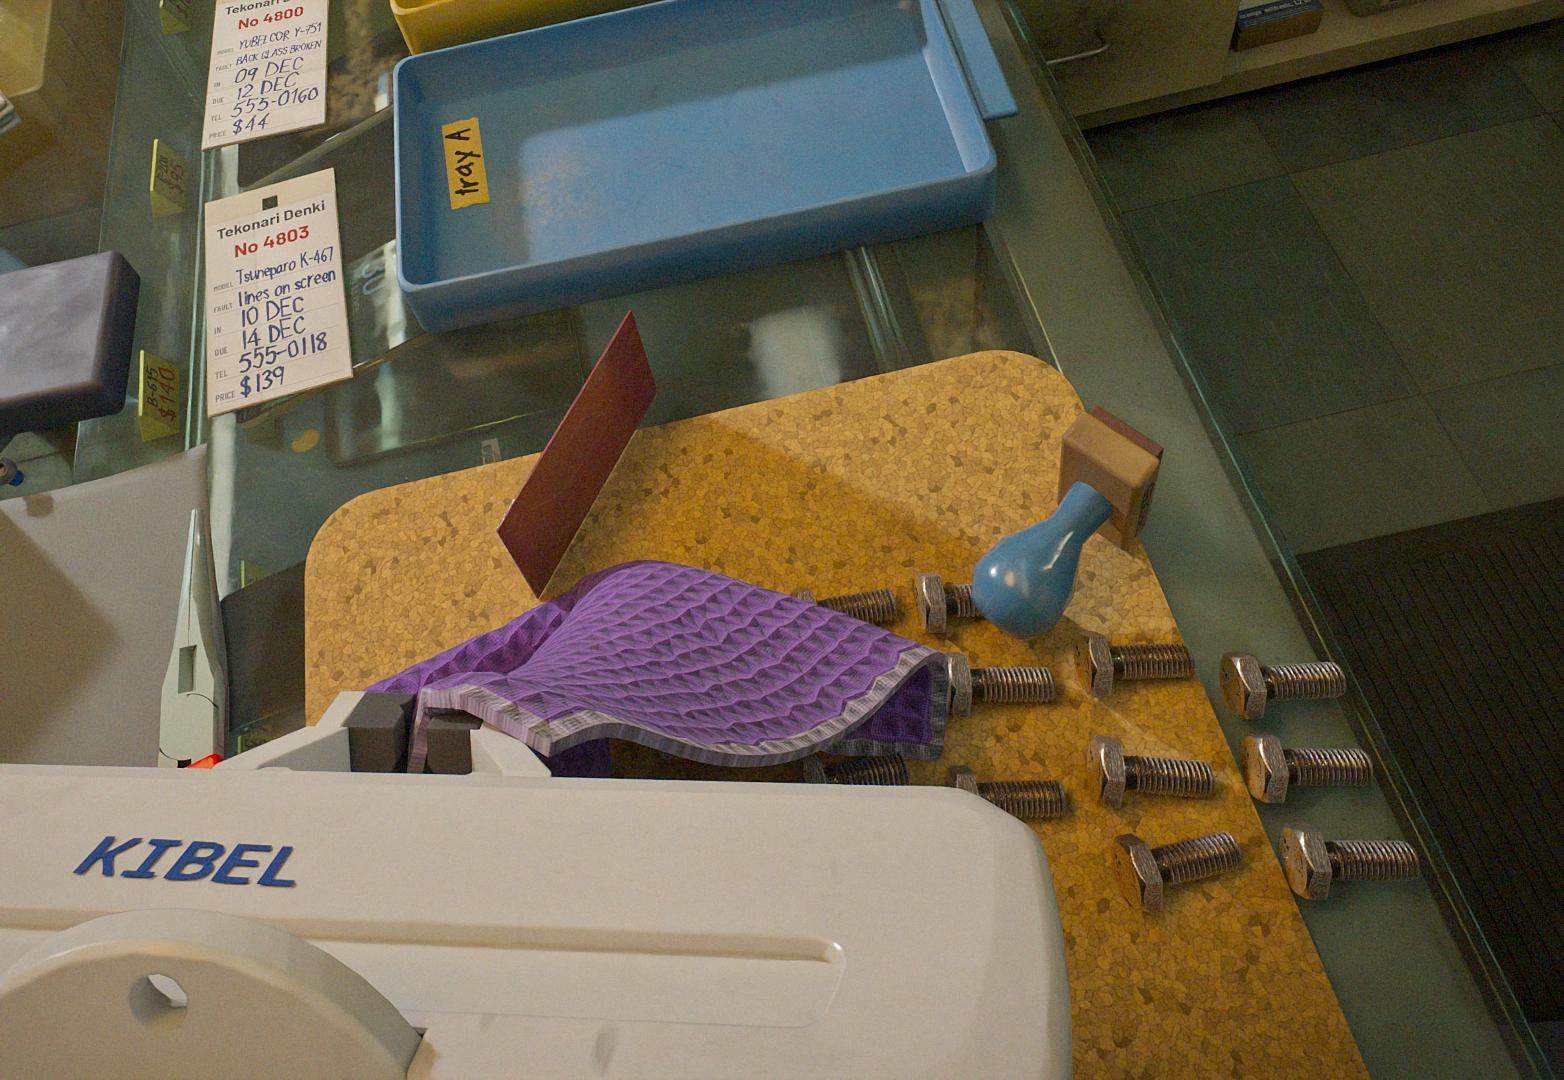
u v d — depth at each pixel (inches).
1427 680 48.33
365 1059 5.50
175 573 18.87
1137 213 62.56
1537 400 53.91
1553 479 51.94
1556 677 47.69
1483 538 50.98
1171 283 60.03
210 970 5.54
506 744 8.98
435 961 6.40
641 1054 5.57
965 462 17.71
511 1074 5.48
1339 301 58.05
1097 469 15.37
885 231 19.83
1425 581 50.37
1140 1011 13.77
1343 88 64.73
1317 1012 13.51
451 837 7.26
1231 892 14.26
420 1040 5.73
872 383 18.66
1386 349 56.35
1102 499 15.78
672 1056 5.56
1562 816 45.14
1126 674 15.44
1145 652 15.46
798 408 18.63
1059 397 18.03
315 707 17.28
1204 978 13.85
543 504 16.86
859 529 17.42
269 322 21.26
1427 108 63.19
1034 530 15.69
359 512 18.87
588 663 12.49
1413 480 52.87
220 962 5.54
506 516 16.05
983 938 6.24
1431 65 64.63
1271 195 61.85
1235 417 55.73
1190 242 61.12
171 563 18.98
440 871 6.96
